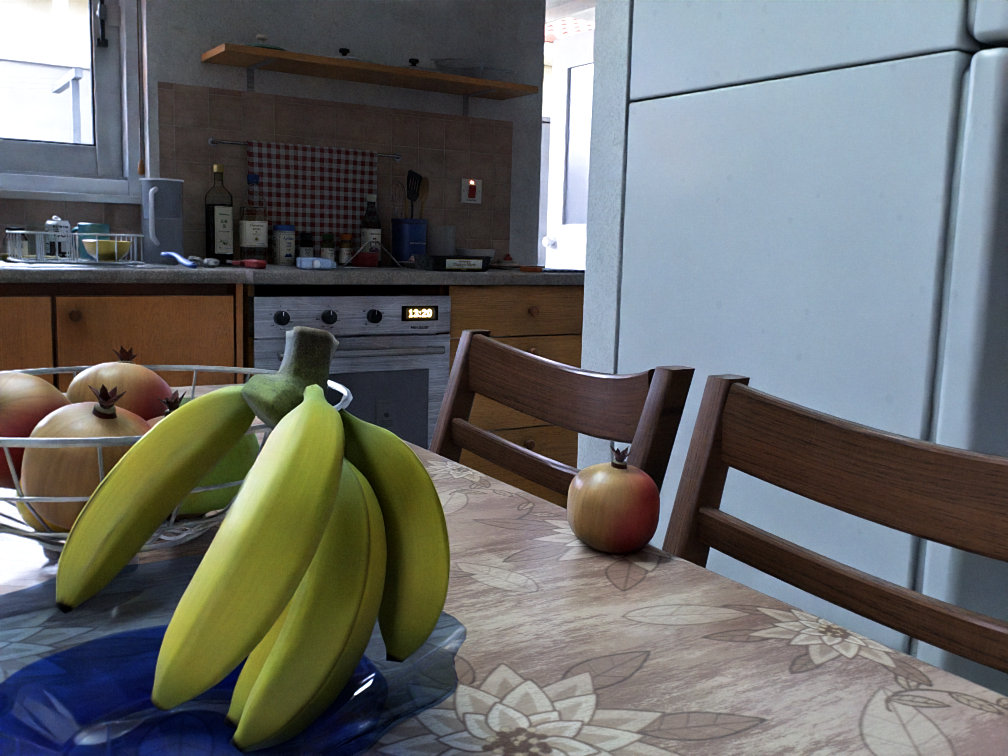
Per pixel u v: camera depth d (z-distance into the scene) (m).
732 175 1.464
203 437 0.471
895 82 1.226
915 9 1.197
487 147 3.541
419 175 3.372
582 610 0.624
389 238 3.371
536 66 3.621
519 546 0.752
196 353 2.465
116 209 2.866
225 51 2.769
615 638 0.581
